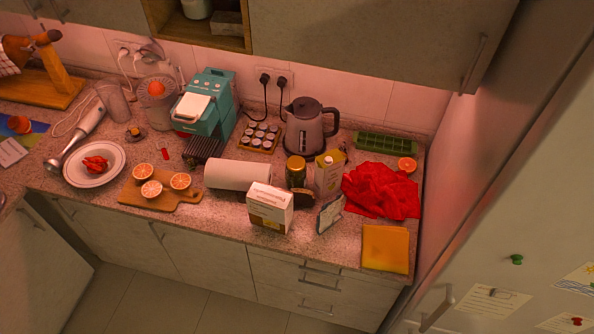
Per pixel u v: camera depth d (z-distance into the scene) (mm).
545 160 651
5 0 1151
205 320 2053
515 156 700
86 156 1521
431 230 1254
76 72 1827
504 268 950
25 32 1722
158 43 1481
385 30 924
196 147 1532
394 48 955
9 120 1568
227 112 1528
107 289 2139
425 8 859
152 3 1054
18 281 1578
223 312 2080
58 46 1740
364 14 906
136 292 2133
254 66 1547
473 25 861
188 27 1128
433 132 1581
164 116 1575
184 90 1409
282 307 1949
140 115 1697
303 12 941
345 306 1714
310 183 1499
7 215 1414
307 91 1580
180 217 1397
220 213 1411
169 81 1581
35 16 1117
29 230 1581
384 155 1591
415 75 1000
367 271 1292
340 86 1518
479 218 829
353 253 1328
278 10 954
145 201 1420
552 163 653
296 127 1445
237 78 1621
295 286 1676
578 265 863
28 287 1638
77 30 1635
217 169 1395
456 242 950
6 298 1536
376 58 990
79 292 1983
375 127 1620
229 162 1415
